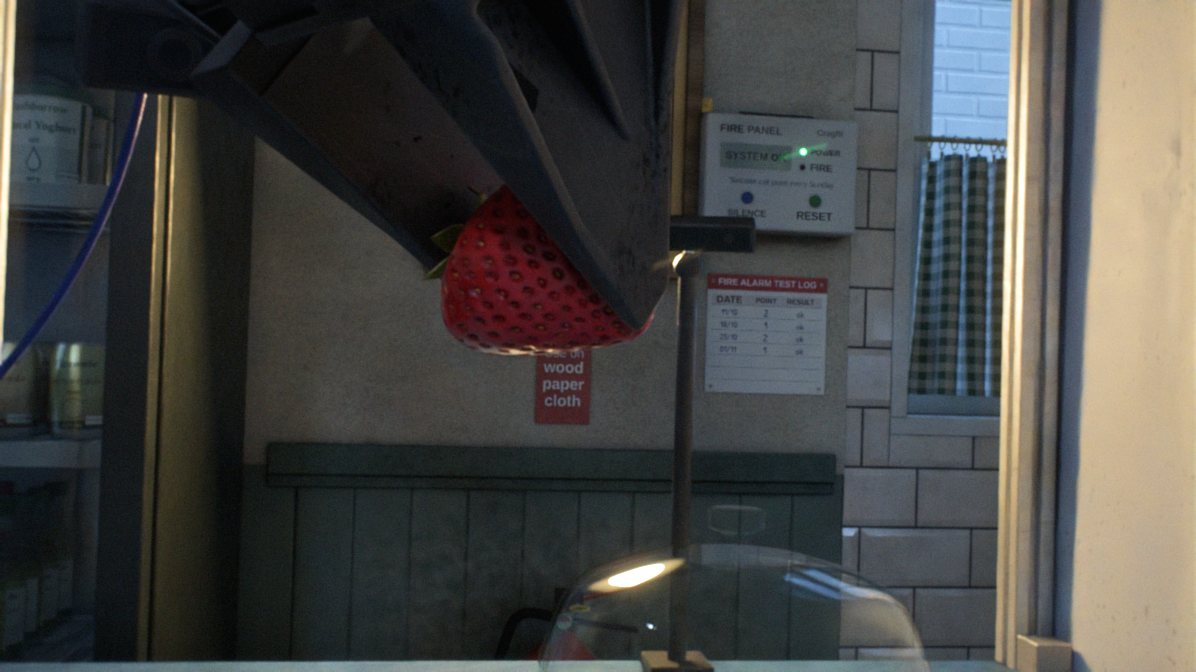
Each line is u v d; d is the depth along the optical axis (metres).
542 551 1.892
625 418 1.914
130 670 1.035
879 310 1.980
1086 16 1.133
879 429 1.977
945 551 1.990
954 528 1.996
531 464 1.875
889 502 1.978
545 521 1.893
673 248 1.087
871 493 1.973
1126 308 1.056
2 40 1.031
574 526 1.900
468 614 1.873
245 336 1.768
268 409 1.833
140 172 1.207
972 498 1.999
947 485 1.993
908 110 1.991
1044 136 1.150
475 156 0.257
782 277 1.954
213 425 1.539
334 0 0.179
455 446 1.862
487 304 0.225
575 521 1.900
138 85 0.390
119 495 1.199
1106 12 1.102
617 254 0.214
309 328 1.844
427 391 1.869
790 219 1.892
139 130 1.207
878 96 1.985
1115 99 1.083
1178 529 0.990
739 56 1.951
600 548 1.905
